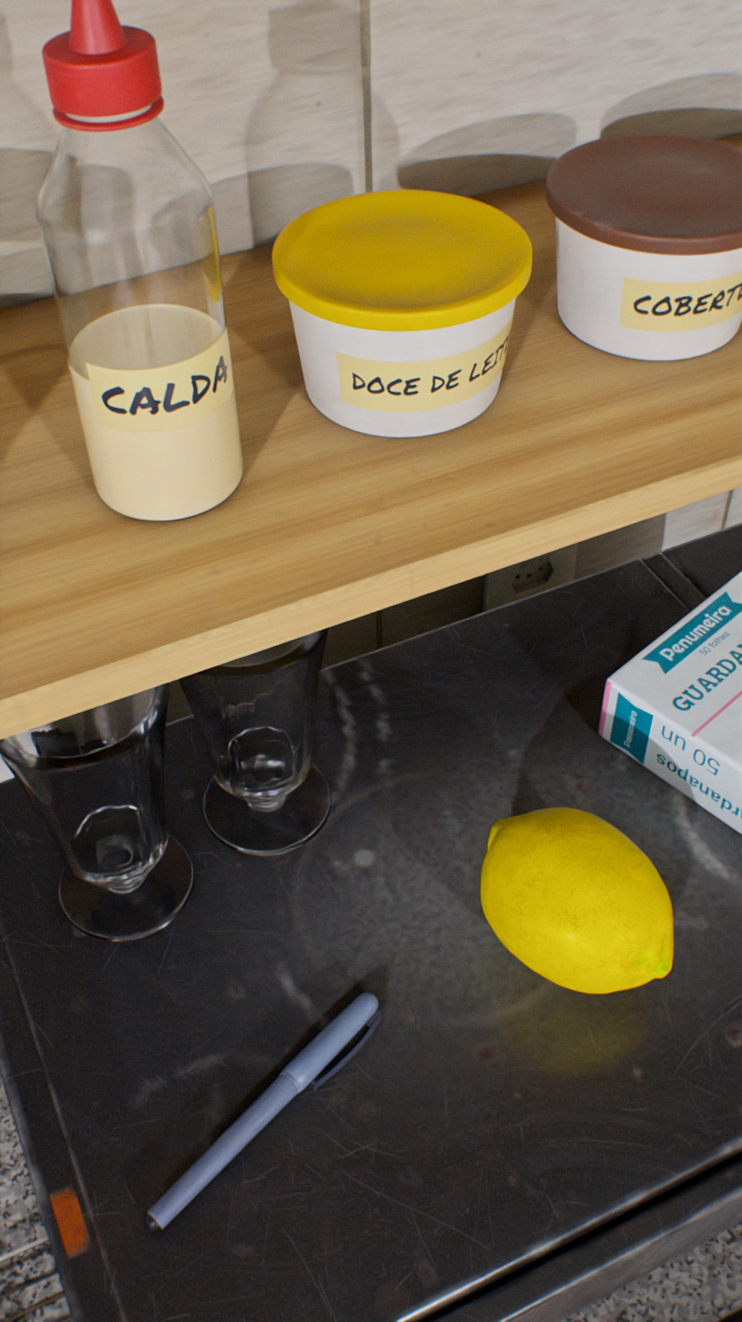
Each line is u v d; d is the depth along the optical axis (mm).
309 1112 539
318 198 645
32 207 583
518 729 689
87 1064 556
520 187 687
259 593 460
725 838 635
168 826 648
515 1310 485
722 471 513
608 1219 508
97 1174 521
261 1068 553
